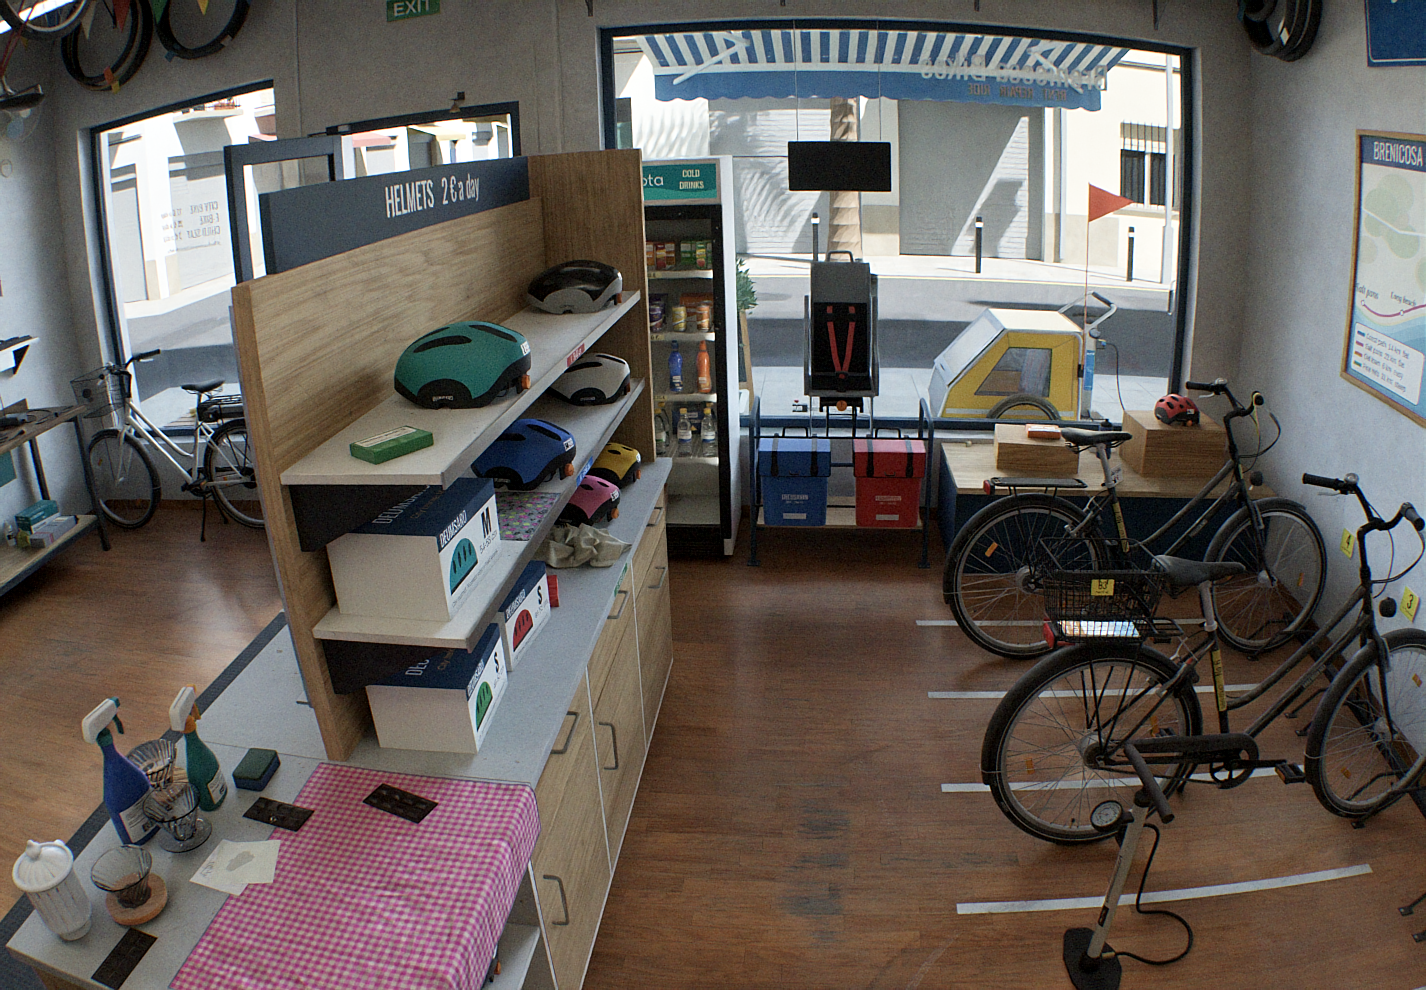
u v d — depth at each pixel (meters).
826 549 4.610
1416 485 2.707
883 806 2.830
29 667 3.599
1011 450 4.294
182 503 5.422
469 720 1.685
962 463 4.420
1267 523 4.013
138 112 4.555
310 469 1.479
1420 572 2.669
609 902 2.487
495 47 4.210
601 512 2.682
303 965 1.197
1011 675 3.479
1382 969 1.847
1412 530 2.734
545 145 4.385
